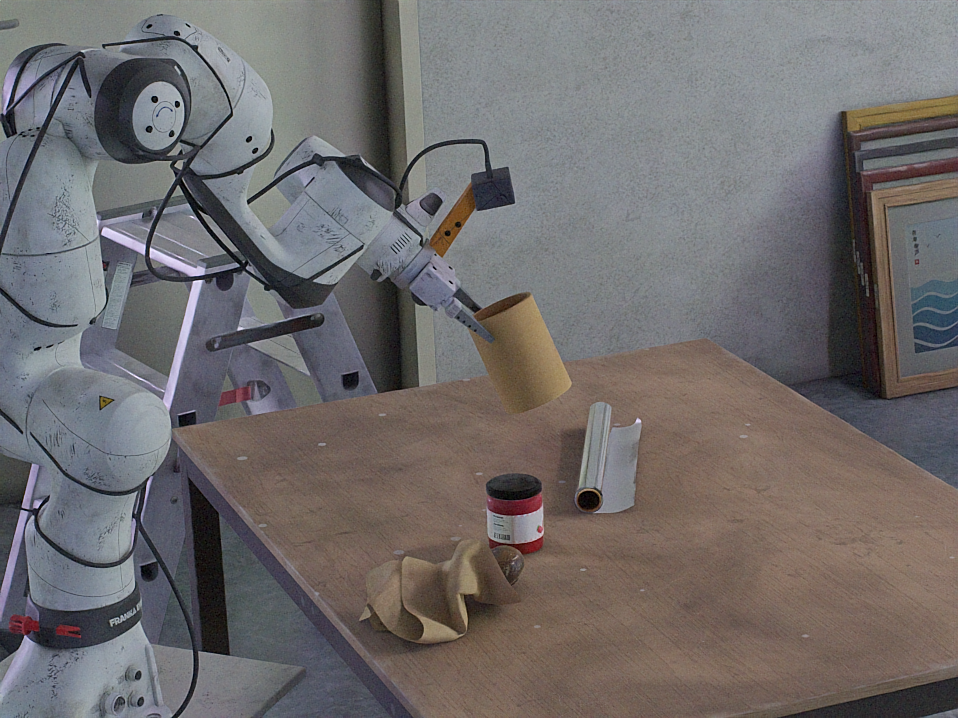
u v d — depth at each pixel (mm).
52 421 2607
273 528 3095
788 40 5574
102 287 2619
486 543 3021
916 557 2924
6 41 5044
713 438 3321
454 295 3083
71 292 2580
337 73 5316
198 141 2714
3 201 2552
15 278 2572
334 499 3177
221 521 5182
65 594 2677
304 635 4638
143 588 4243
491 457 3292
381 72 5352
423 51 5268
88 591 2678
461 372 5504
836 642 2719
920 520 3028
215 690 2811
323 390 4348
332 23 5282
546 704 2610
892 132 5676
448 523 3085
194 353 4189
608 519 3074
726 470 3211
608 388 3526
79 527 2647
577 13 5372
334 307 4318
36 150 2501
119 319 4544
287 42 5258
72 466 2605
